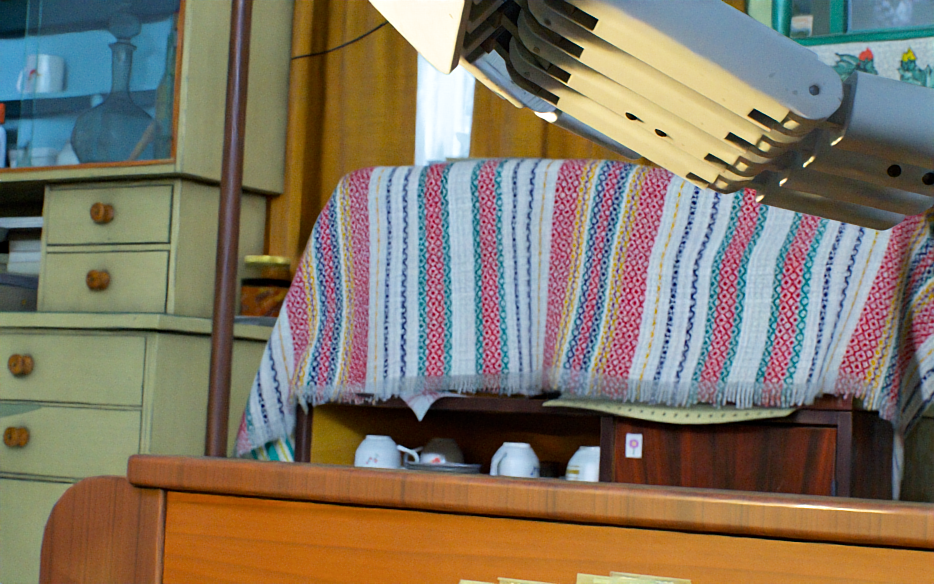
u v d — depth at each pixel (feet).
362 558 2.729
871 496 7.580
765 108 0.990
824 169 1.080
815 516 2.307
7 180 11.105
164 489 2.953
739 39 0.986
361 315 8.922
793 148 1.077
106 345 9.835
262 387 8.966
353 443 9.248
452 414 10.011
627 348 8.002
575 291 8.206
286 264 10.718
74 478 9.966
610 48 1.051
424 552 2.668
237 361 10.193
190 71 10.384
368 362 8.792
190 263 10.592
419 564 2.672
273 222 11.251
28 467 10.087
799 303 7.662
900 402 7.294
